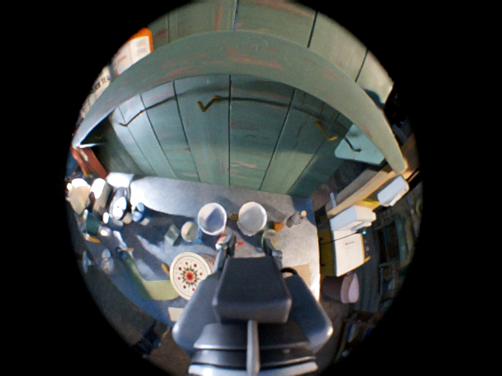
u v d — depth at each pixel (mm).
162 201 366
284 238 355
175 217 346
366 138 114
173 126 220
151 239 290
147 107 159
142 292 183
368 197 196
